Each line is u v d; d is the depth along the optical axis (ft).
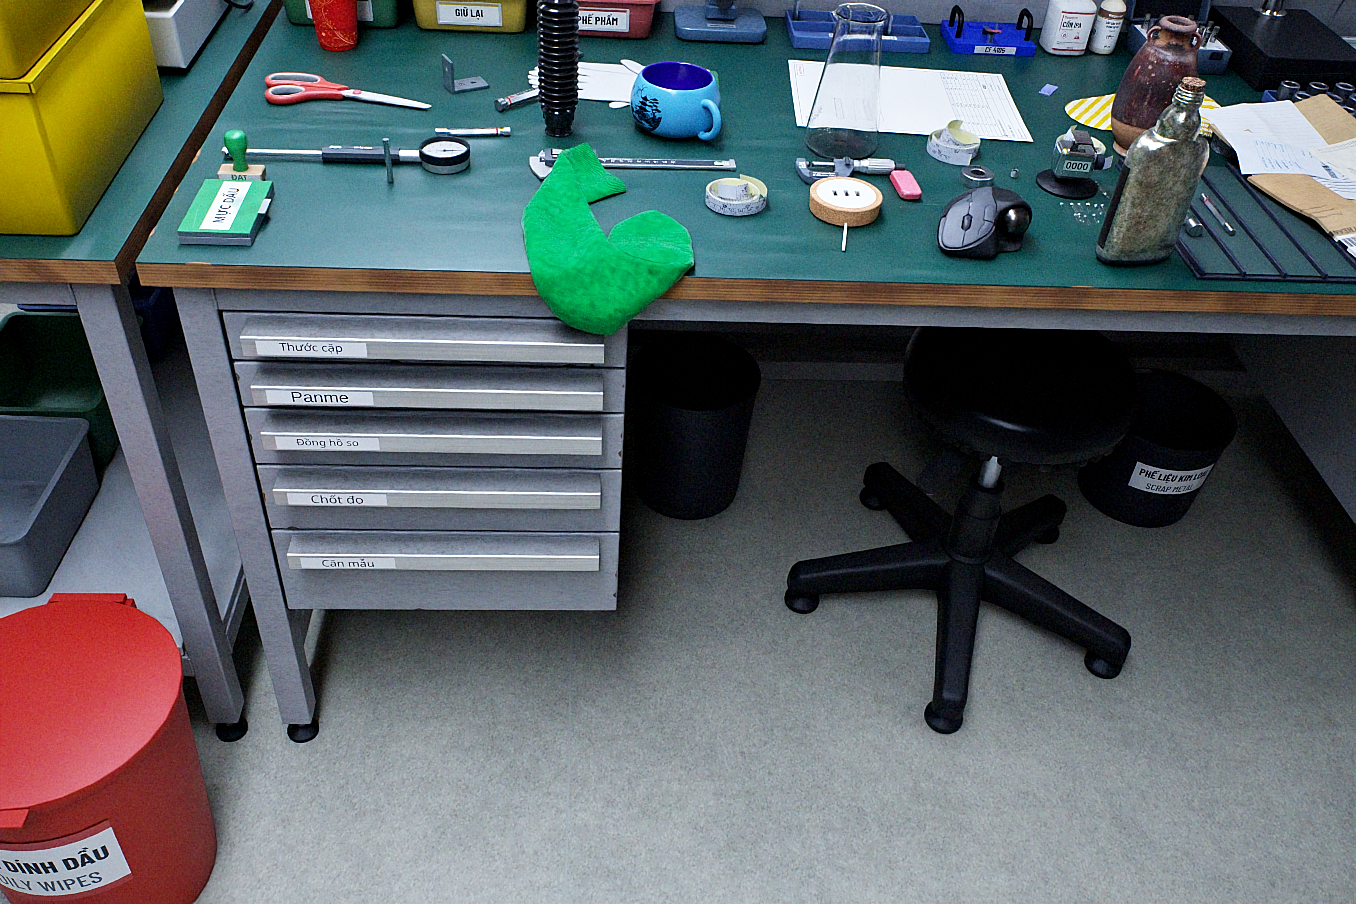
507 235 4.007
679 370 6.867
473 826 5.207
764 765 5.546
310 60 5.017
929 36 5.686
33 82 3.489
